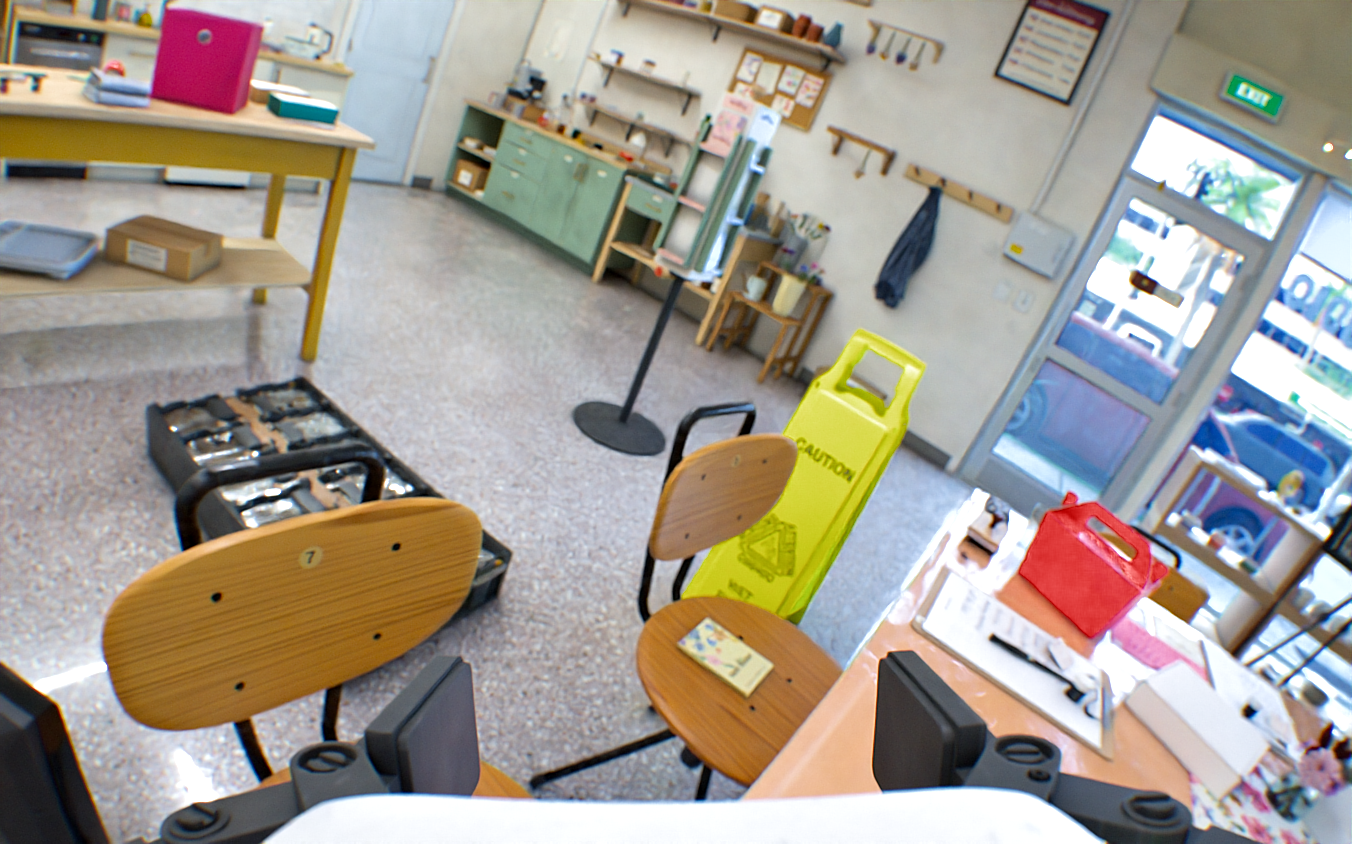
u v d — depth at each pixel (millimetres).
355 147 1959
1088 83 3176
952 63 3582
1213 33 2784
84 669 978
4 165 2488
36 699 388
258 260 2185
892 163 3902
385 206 4520
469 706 131
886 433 1546
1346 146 2422
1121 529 1039
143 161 1487
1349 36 2358
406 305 3095
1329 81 2479
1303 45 2517
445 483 2009
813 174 4201
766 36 4096
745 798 528
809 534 1625
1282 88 2556
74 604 1075
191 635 458
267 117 1810
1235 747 762
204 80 1583
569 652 1601
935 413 3994
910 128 3800
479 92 5343
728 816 69
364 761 90
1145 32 2938
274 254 2287
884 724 129
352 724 1178
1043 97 3332
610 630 1728
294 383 1891
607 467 2487
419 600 669
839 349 4290
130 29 2644
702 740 939
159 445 1484
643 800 1292
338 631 602
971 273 3746
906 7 3662
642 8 4717
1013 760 89
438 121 5202
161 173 3265
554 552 1928
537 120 5274
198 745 983
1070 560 1065
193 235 1897
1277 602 2630
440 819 66
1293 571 2560
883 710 130
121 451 1496
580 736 1385
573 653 1603
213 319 2268
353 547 578
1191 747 769
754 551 1690
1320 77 2503
